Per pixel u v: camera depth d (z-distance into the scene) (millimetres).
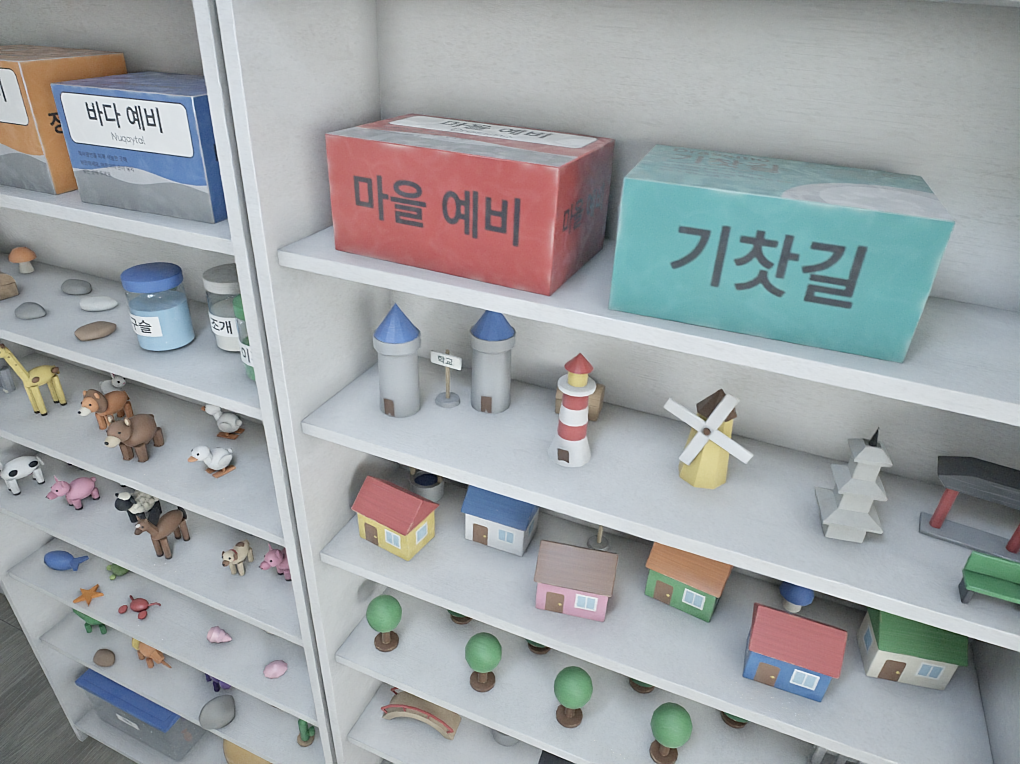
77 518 1291
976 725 752
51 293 1128
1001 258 647
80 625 1601
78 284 1126
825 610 891
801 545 680
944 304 669
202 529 1282
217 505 1018
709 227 554
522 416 863
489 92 771
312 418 839
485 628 1114
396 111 827
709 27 655
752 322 579
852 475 658
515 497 750
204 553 1229
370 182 667
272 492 1050
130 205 816
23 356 1380
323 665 1057
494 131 710
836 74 632
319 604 980
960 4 572
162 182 782
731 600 901
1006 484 635
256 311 754
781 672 771
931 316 641
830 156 666
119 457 1107
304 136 718
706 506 726
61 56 837
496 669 1047
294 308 771
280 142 687
